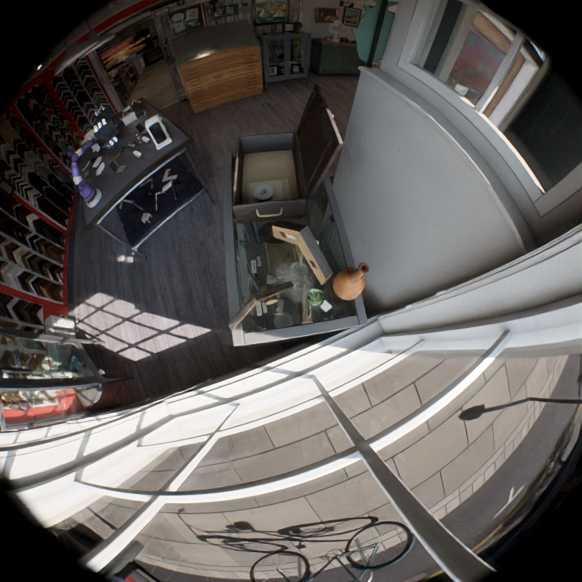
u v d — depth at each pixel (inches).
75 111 50.87
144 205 68.16
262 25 62.49
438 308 25.33
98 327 66.22
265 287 35.00
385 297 47.40
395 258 37.78
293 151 29.98
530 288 10.80
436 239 25.69
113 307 68.58
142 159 45.46
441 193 21.21
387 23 10.25
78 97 42.94
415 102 16.46
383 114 22.42
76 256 73.53
